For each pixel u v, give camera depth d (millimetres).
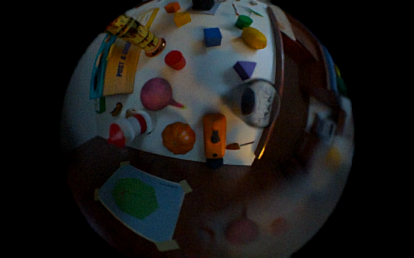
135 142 248
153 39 89
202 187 185
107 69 64
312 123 810
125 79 131
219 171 241
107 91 91
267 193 532
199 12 71
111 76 84
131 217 73
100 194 66
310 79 421
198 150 251
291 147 1103
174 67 142
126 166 178
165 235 69
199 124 219
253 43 103
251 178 221
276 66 140
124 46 66
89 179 67
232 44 131
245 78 151
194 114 209
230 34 117
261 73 158
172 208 123
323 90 284
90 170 90
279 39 81
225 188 188
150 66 154
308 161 776
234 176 227
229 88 181
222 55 147
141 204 108
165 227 84
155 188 154
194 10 63
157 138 239
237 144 209
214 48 140
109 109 195
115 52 55
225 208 139
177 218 107
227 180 212
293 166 1130
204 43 134
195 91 186
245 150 249
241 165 274
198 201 150
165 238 63
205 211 130
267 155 1161
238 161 266
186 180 197
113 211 58
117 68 89
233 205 145
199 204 144
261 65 149
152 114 193
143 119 165
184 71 166
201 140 237
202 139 236
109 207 59
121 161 187
